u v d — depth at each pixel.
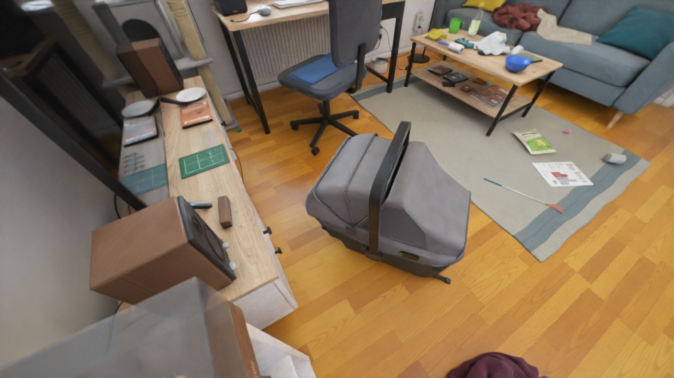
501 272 1.063
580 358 0.840
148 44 1.117
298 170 1.530
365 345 0.895
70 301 0.484
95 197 0.704
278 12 1.360
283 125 1.865
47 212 0.523
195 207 0.718
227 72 1.993
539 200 1.318
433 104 2.009
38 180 0.534
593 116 1.855
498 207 1.292
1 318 0.356
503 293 1.003
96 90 0.533
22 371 0.351
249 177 1.499
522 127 1.770
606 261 1.077
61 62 0.441
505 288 1.016
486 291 1.011
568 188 1.369
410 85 2.242
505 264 1.087
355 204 0.826
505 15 2.019
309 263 1.118
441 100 2.050
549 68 1.491
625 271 1.042
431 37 1.835
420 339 0.902
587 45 1.712
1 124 0.498
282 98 2.145
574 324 0.914
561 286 1.012
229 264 0.583
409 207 0.738
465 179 1.435
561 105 1.970
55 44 0.445
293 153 1.641
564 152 1.575
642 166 1.466
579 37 1.799
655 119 1.814
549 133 1.715
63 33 0.491
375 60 2.474
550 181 1.400
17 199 0.466
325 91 1.281
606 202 1.290
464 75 2.032
